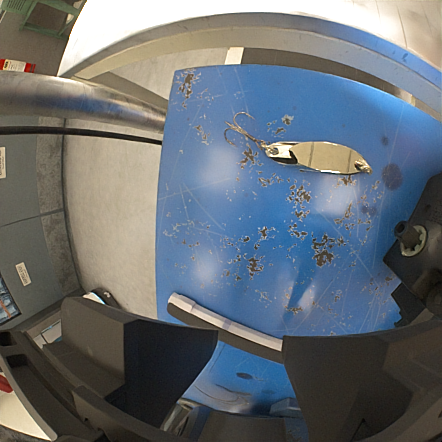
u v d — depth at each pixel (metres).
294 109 0.061
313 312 0.080
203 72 0.070
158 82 0.842
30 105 0.050
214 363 0.125
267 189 0.075
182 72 0.074
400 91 0.232
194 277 0.104
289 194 0.072
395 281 0.057
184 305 0.105
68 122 1.302
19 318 1.058
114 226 1.290
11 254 1.040
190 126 0.081
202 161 0.083
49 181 1.380
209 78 0.070
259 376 0.110
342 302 0.072
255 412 0.137
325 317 0.077
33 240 1.303
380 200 0.055
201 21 0.066
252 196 0.078
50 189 1.415
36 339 0.824
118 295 1.581
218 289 0.099
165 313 0.126
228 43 0.089
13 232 1.055
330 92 0.052
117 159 1.107
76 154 1.327
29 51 0.509
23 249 1.184
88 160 1.257
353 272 0.067
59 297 1.680
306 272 0.077
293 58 0.344
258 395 0.120
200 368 0.064
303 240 0.074
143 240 1.186
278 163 0.070
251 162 0.075
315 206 0.068
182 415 1.230
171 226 0.100
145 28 0.073
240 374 0.117
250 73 0.063
